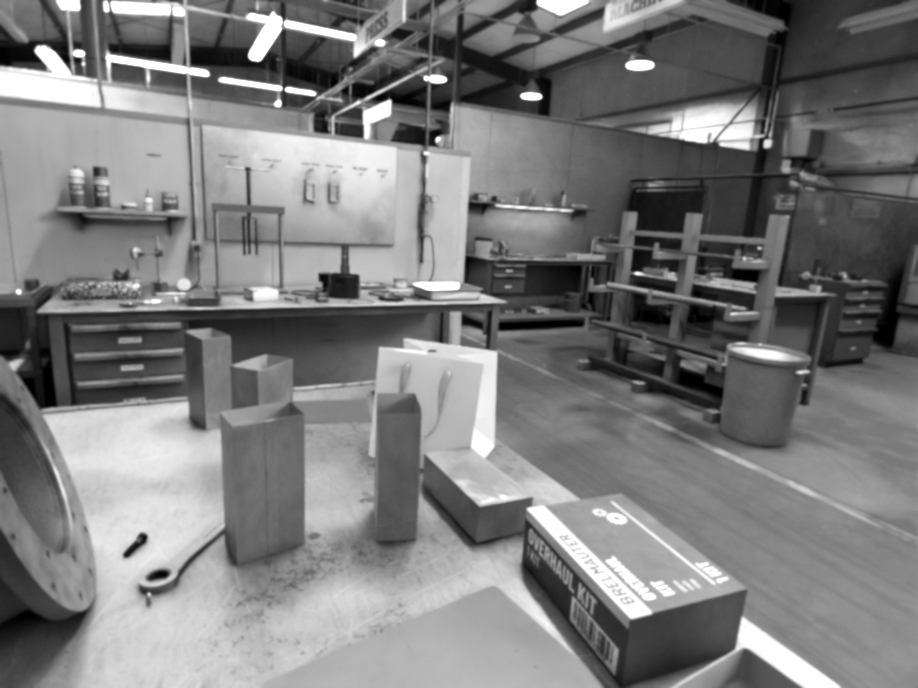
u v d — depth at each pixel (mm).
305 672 609
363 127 17965
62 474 784
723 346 4428
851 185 7850
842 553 2393
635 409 4126
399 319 3730
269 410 837
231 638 655
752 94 8590
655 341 4449
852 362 6016
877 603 2076
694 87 10074
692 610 630
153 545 823
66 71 12806
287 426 790
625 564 691
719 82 9629
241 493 769
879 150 7523
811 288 4328
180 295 2774
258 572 776
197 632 661
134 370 2438
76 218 2802
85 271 2869
